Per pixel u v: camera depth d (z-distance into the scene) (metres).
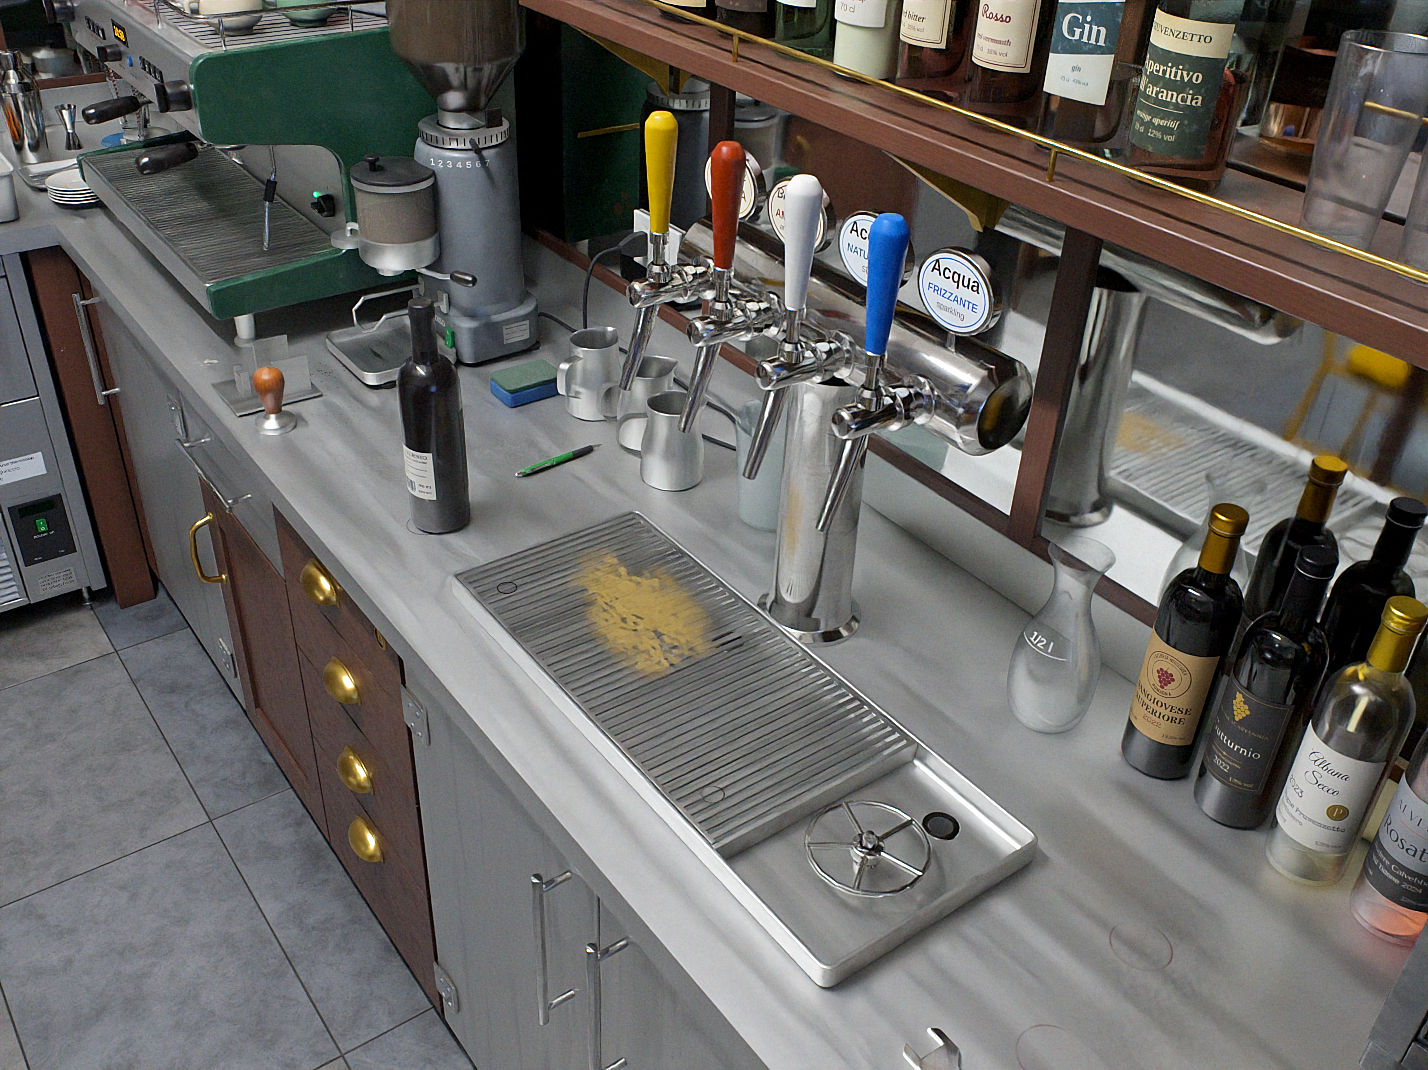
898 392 1.169
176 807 2.461
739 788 1.260
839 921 1.158
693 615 1.521
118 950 2.188
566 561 1.567
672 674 1.431
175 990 2.128
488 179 1.913
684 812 1.231
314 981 2.153
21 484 2.699
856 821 1.218
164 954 2.185
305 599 1.886
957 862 1.221
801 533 1.430
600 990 1.392
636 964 1.272
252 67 1.841
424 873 1.816
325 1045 2.055
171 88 1.839
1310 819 1.181
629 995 1.313
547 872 1.400
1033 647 1.337
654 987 1.253
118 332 2.409
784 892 1.183
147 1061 2.019
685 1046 1.235
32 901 2.265
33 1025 2.063
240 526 2.084
